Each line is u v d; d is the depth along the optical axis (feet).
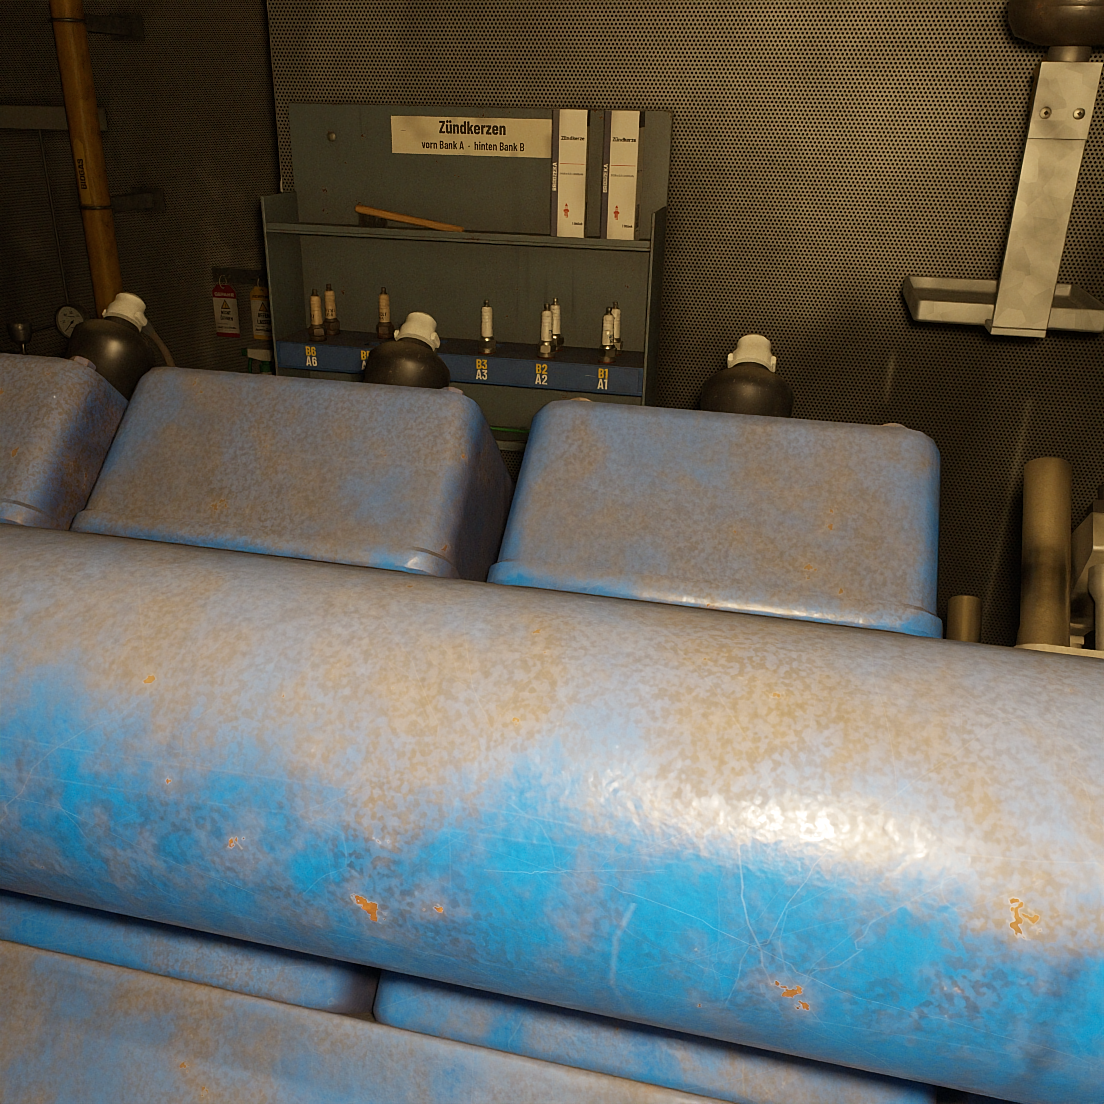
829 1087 1.259
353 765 0.978
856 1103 1.248
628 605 1.101
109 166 9.760
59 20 8.385
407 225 4.592
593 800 0.929
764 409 2.082
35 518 1.825
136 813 1.027
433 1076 1.333
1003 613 4.633
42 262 10.321
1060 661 1.000
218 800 1.002
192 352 10.303
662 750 0.935
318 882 0.995
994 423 4.332
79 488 1.932
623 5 4.066
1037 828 0.862
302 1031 1.379
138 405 1.860
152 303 10.202
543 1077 1.312
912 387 4.356
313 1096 1.346
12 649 1.080
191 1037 1.398
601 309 4.528
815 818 0.893
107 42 9.310
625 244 4.094
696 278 4.397
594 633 1.033
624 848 0.920
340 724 0.992
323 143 4.543
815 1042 0.947
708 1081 1.282
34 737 1.049
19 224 10.221
